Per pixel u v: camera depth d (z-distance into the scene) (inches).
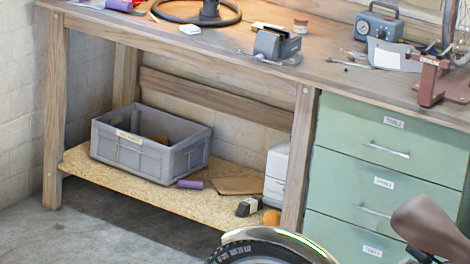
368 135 148.66
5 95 174.34
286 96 182.38
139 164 178.05
